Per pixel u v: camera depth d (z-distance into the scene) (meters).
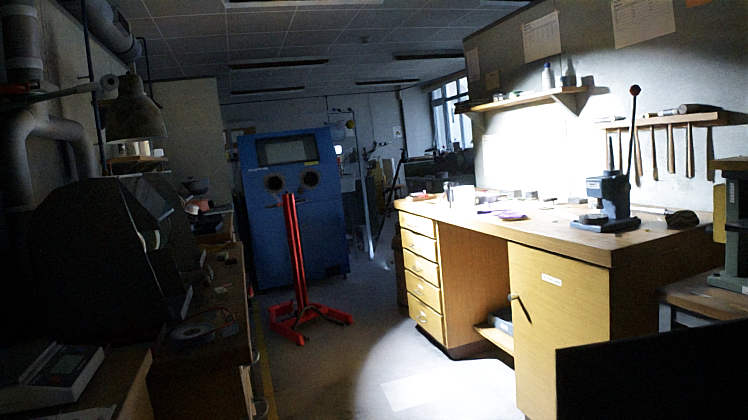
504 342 2.220
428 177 3.793
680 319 1.055
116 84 1.065
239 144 4.042
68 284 1.039
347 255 4.303
